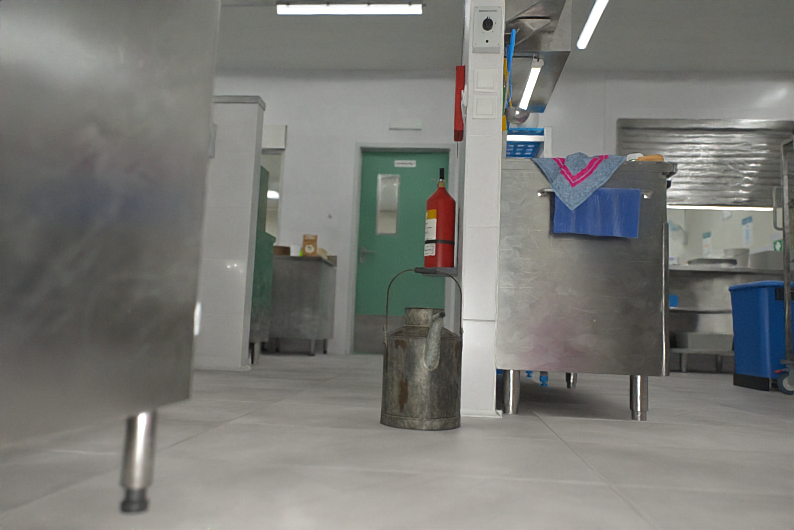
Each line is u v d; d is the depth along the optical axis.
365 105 6.199
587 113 6.008
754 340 3.614
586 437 1.648
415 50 5.762
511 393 2.065
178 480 1.036
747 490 1.130
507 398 2.068
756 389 3.573
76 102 0.623
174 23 0.833
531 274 2.073
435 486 1.066
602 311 2.040
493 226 2.047
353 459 1.256
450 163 6.056
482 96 2.088
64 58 0.601
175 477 1.055
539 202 2.097
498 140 2.077
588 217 2.017
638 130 5.949
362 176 6.232
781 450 1.571
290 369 3.673
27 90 0.551
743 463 1.381
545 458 1.346
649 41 5.401
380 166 6.229
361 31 5.435
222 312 3.470
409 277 6.080
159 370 0.822
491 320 2.013
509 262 2.083
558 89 6.057
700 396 3.003
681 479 1.197
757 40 5.303
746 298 3.710
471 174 2.071
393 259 6.113
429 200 3.092
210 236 3.525
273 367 3.782
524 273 2.075
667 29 5.179
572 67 5.988
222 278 3.491
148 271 0.783
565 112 6.026
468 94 2.101
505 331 2.059
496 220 2.047
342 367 4.043
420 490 1.036
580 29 5.239
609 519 0.915
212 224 3.532
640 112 5.967
